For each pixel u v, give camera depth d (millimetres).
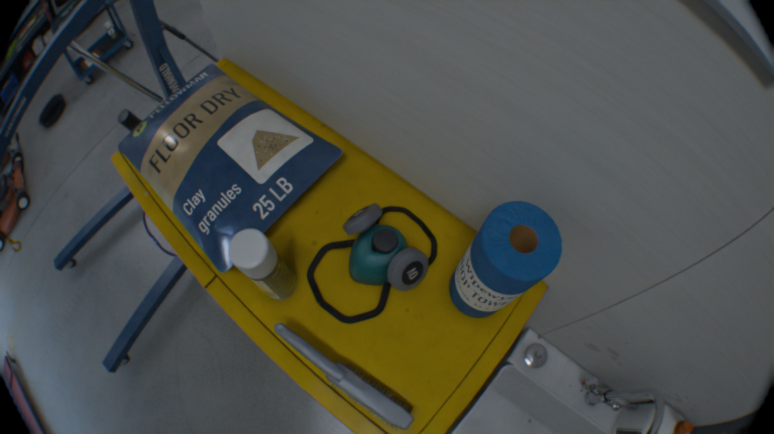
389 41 513
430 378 631
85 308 1693
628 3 246
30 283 1709
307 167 740
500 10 354
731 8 147
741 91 203
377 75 596
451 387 624
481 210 689
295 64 749
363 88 653
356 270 681
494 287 501
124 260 1845
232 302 687
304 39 653
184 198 683
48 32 2641
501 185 591
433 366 641
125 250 1873
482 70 441
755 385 352
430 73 510
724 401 469
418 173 750
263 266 526
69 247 1698
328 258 727
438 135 610
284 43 711
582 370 868
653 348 580
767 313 290
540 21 331
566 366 875
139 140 757
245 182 699
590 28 296
